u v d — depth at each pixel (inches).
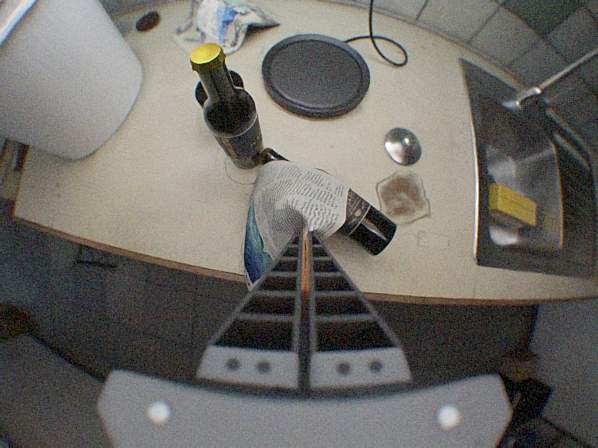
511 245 19.43
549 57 9.22
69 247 28.29
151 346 45.22
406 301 12.42
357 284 12.43
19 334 37.29
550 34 7.04
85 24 5.73
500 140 18.31
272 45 13.36
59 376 33.83
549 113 14.30
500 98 13.77
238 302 46.79
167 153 12.62
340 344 3.36
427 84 13.53
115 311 45.43
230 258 12.33
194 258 12.27
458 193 13.00
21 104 5.11
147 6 13.47
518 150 18.31
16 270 44.23
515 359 41.49
